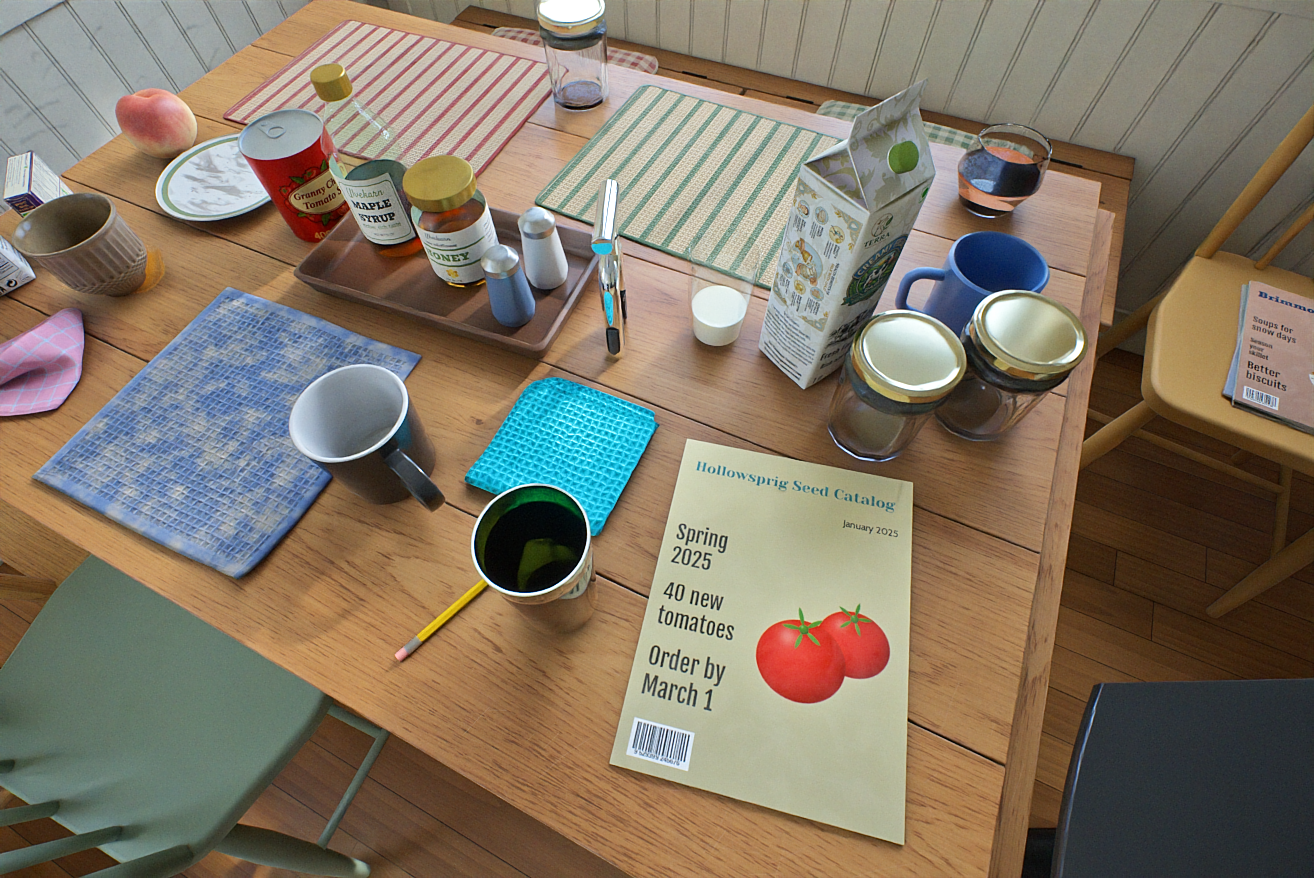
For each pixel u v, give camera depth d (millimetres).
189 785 697
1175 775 427
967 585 499
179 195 761
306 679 476
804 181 449
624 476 545
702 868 408
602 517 524
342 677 476
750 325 644
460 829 1058
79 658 772
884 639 475
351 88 565
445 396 608
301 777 1105
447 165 598
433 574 516
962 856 407
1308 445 877
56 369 628
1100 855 405
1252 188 978
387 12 1000
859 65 1299
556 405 587
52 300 690
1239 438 901
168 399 612
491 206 751
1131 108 1152
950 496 539
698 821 421
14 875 1041
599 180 767
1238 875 398
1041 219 713
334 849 1048
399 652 478
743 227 717
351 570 520
